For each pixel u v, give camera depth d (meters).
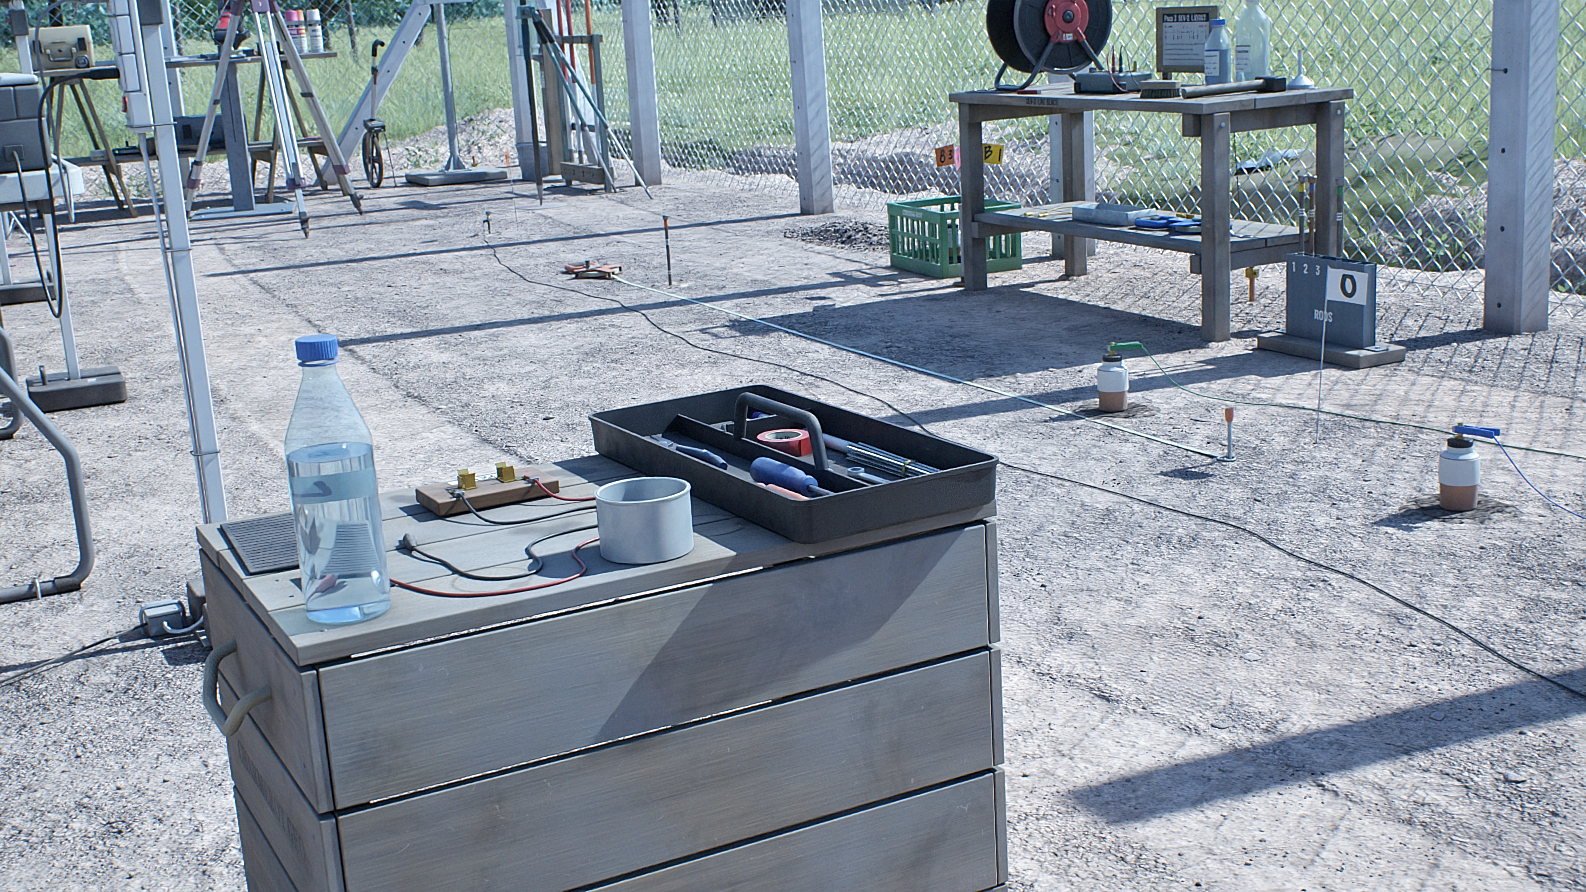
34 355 5.638
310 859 1.576
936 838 1.817
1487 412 3.867
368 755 1.520
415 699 1.530
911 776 1.788
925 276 6.117
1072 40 5.431
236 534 1.795
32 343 5.862
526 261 7.066
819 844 1.752
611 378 4.766
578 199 9.203
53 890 2.096
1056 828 2.097
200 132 9.890
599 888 1.648
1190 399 4.147
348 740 1.509
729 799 1.694
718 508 1.798
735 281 6.254
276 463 4.064
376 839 1.537
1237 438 3.780
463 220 8.586
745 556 1.655
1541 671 2.468
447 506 1.819
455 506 1.823
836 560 1.700
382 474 3.909
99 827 2.255
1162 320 5.101
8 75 2.980
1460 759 2.214
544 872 1.618
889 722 1.763
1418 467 3.485
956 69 18.247
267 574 1.676
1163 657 2.598
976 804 1.833
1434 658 2.536
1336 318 4.458
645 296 6.056
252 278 7.054
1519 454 3.533
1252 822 2.084
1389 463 3.525
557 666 1.586
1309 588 2.850
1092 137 6.247
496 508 1.847
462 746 1.558
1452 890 1.906
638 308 5.828
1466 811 2.078
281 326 5.896
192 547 3.446
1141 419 3.989
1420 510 3.207
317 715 1.494
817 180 7.954
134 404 4.804
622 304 5.901
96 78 2.695
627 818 1.647
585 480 1.934
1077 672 2.562
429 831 1.559
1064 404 4.172
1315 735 2.306
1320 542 3.072
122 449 4.293
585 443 4.077
